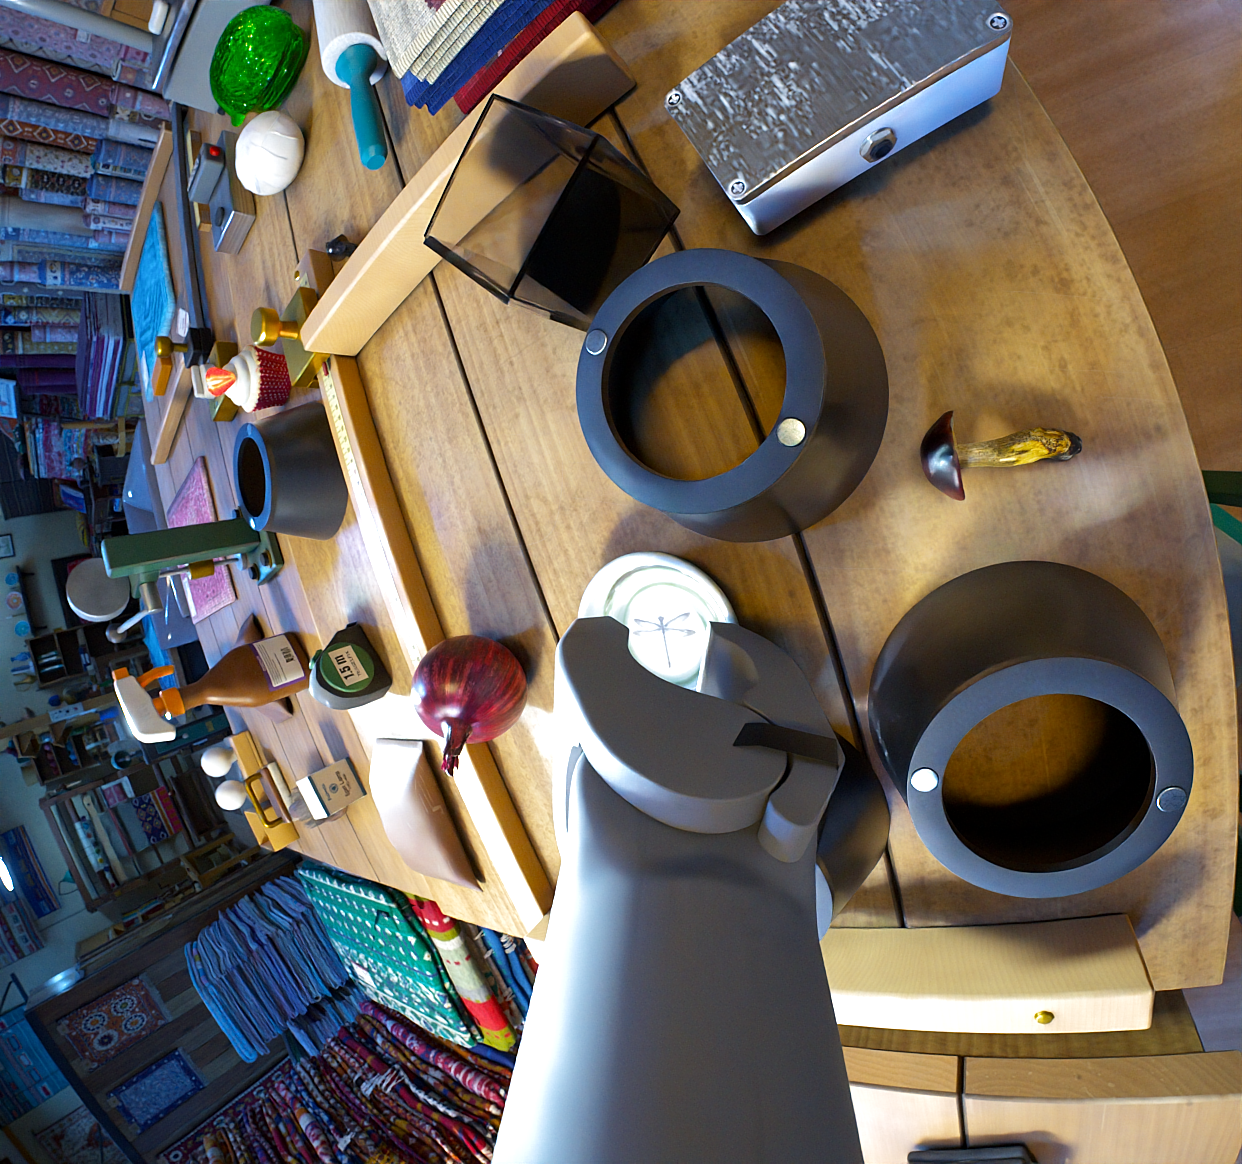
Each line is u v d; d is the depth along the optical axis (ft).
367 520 1.224
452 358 1.048
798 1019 0.217
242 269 1.561
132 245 2.523
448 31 0.611
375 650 1.480
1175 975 0.508
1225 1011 2.006
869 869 0.726
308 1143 2.244
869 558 0.701
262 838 2.833
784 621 0.792
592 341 0.623
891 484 0.662
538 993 0.268
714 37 0.603
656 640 0.896
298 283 1.221
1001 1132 0.592
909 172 0.536
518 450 1.003
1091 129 1.752
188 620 5.549
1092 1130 0.496
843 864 0.650
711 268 0.523
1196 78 1.340
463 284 0.988
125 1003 7.084
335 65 0.894
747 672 0.538
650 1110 0.169
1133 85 1.540
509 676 1.005
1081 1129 0.507
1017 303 0.515
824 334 0.505
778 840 0.317
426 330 1.075
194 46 1.159
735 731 0.404
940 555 0.645
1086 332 0.478
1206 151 1.452
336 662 1.349
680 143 0.686
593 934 0.276
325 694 1.303
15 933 10.800
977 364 0.563
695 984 0.227
